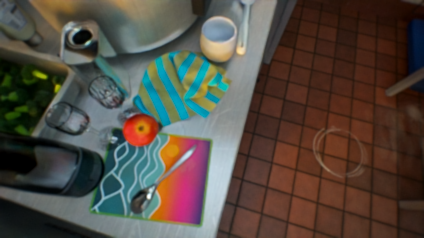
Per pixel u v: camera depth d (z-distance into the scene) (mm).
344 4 1779
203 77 476
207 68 473
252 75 507
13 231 370
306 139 1387
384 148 1374
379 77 1560
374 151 1365
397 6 1673
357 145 1377
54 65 452
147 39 461
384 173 1316
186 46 534
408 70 1585
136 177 416
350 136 1398
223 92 488
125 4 373
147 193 389
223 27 494
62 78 448
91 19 391
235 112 472
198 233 388
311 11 1779
